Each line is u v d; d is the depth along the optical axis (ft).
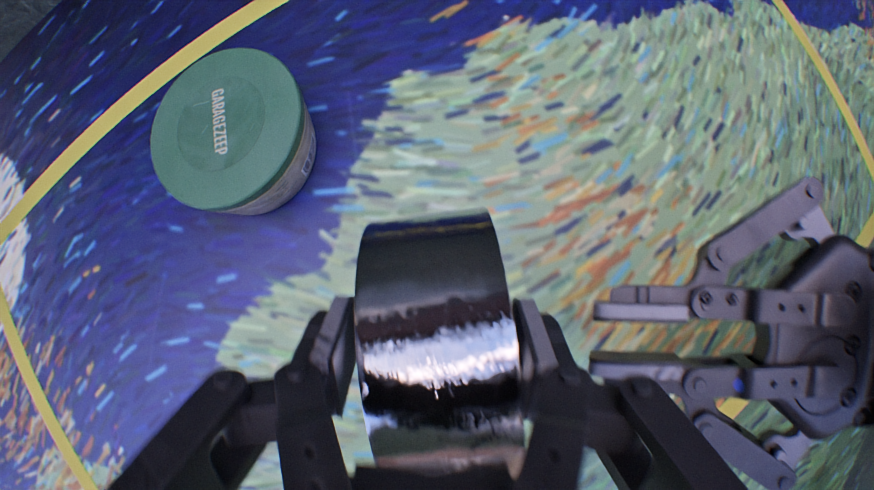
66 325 1.051
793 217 0.391
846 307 0.336
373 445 0.404
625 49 1.171
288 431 0.249
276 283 1.088
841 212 1.170
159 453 0.231
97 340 1.054
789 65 1.206
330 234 1.102
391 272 0.452
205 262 1.085
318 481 0.215
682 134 1.157
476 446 0.401
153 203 1.091
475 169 1.126
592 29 1.172
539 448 0.241
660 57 1.175
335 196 1.109
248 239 1.094
